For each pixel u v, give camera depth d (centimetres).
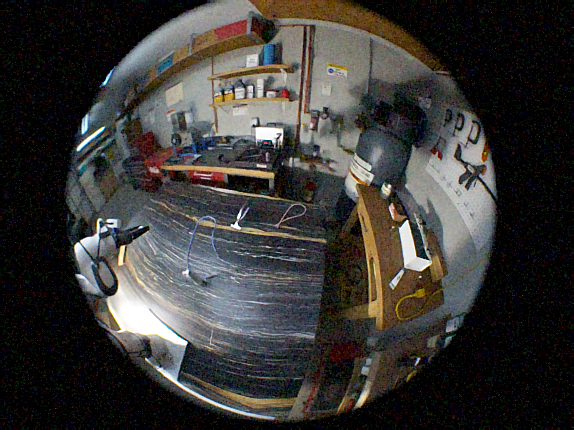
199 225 73.0
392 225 61.4
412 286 33.9
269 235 71.8
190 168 104.0
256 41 52.1
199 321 35.5
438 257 32.9
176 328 29.1
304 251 65.6
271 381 18.8
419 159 67.5
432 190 54.1
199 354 23.2
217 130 140.9
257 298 47.8
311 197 172.8
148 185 178.6
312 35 47.3
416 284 33.9
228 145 131.6
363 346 61.8
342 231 121.9
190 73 81.8
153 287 39.6
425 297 26.9
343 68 68.7
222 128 138.4
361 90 79.6
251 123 125.2
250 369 22.9
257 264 59.5
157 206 81.6
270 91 88.1
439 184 45.2
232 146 132.3
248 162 92.6
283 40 56.7
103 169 150.5
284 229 75.1
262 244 67.6
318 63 71.6
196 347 25.5
